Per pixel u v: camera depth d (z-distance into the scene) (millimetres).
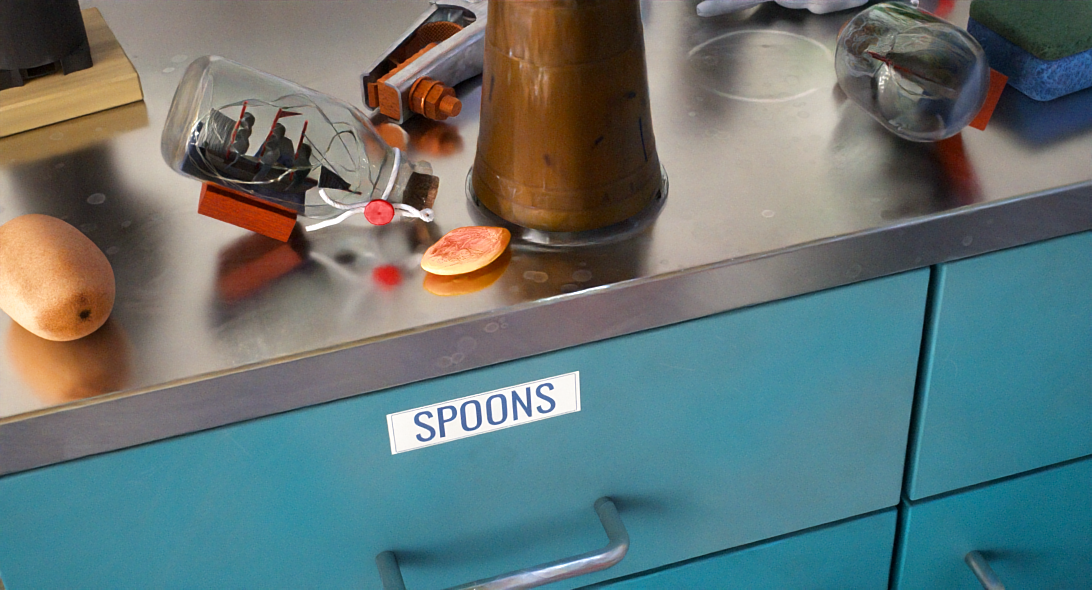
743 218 716
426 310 670
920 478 821
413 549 740
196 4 919
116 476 661
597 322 687
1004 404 807
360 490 708
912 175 738
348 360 658
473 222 722
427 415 693
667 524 783
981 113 740
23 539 666
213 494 683
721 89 812
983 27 806
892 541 846
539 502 747
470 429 705
